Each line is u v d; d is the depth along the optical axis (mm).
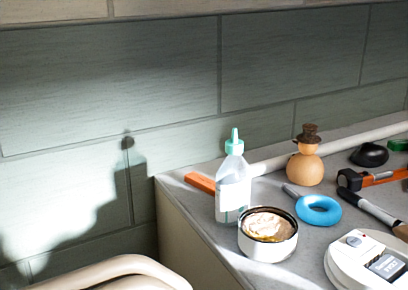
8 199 658
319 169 724
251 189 729
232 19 743
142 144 745
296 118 921
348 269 498
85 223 747
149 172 776
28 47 590
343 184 720
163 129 756
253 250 547
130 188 768
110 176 737
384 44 978
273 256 543
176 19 688
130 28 655
